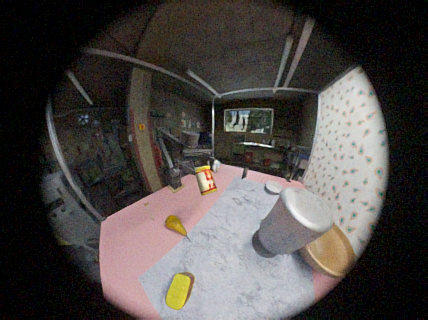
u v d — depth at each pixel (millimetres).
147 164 995
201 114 3182
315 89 593
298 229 78
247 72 966
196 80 1328
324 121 269
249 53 527
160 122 1789
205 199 513
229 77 1212
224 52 579
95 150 1031
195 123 3009
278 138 2211
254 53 504
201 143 3126
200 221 350
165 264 130
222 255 189
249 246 211
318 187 312
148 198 454
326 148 276
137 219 279
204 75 1164
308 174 480
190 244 230
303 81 612
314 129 951
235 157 3373
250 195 531
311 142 1089
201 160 293
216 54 626
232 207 441
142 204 390
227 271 129
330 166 230
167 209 401
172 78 1116
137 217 291
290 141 1989
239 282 87
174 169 548
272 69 703
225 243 239
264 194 521
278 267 97
